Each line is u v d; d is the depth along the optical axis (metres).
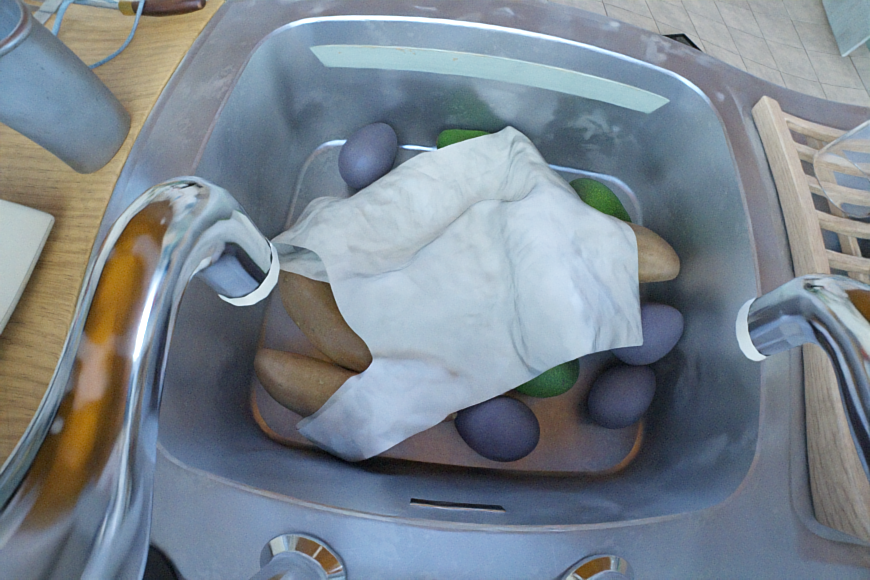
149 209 0.063
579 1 1.656
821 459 0.214
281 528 0.202
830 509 0.204
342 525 0.206
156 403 0.060
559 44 0.330
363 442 0.328
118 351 0.052
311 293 0.379
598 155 0.465
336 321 0.373
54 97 0.200
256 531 0.199
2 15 0.201
